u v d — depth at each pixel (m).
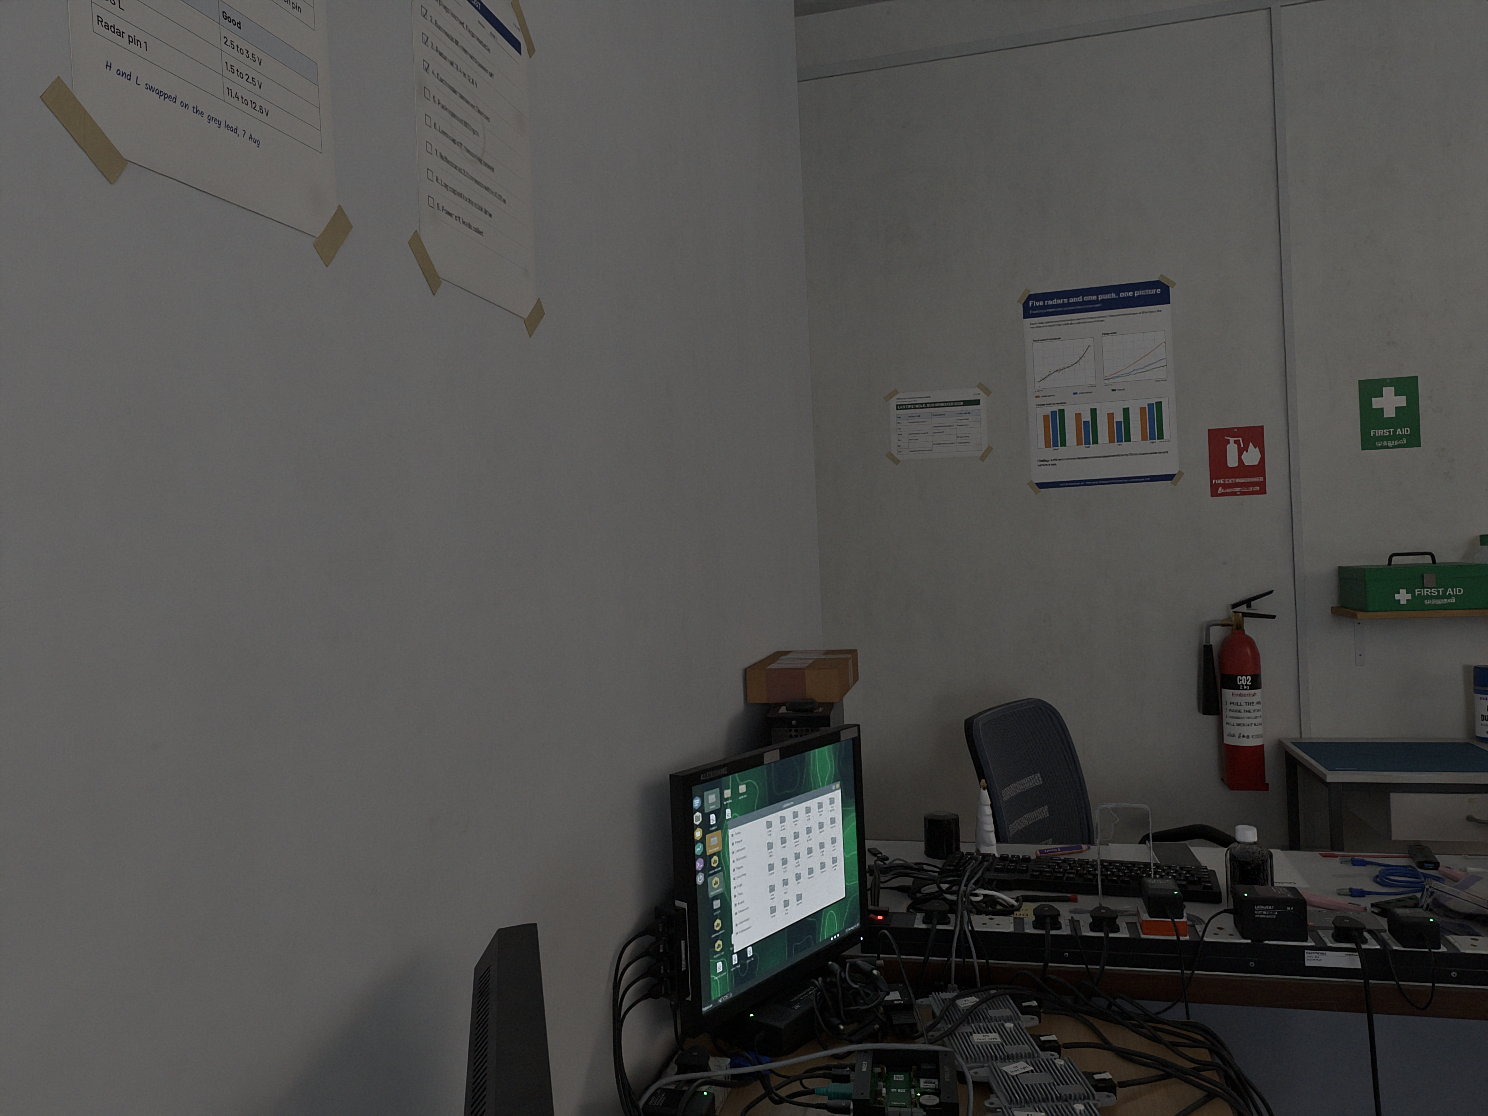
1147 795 3.115
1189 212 3.058
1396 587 2.743
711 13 1.736
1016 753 2.368
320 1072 0.663
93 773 0.509
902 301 3.267
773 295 2.126
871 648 3.310
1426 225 2.909
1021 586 3.194
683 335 1.502
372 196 0.760
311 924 0.660
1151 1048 1.249
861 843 1.490
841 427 3.321
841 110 3.303
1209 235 3.046
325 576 0.689
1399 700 2.946
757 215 2.013
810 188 3.332
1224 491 3.046
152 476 0.552
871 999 1.284
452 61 0.881
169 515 0.562
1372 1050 1.313
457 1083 0.821
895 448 3.279
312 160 0.692
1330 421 2.977
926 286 3.248
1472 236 2.882
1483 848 2.901
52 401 0.496
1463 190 2.886
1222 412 3.046
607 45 1.249
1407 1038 1.628
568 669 1.061
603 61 1.233
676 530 1.430
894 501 3.284
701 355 1.589
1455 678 2.911
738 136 1.887
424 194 0.828
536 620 0.994
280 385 0.654
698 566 1.525
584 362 1.137
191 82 0.590
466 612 0.866
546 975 0.982
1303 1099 1.666
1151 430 3.093
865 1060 1.122
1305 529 2.998
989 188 3.196
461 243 0.882
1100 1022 1.321
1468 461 2.894
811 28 3.322
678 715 1.404
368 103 0.760
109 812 0.517
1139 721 3.117
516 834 0.936
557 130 1.093
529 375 1.002
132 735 0.532
